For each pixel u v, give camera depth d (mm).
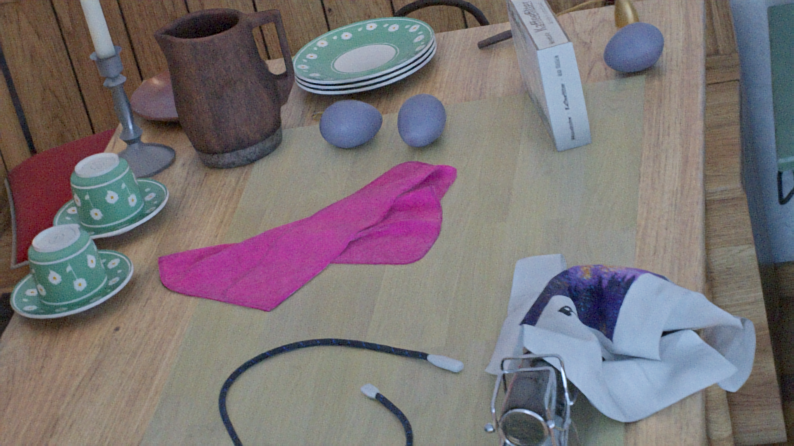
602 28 2735
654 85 2544
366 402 2050
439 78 2711
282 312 2250
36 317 2327
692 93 2501
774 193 3429
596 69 2625
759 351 3071
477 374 2049
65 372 2243
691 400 1927
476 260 2255
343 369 2116
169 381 2174
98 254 2368
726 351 2079
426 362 2091
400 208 2392
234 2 3323
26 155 3479
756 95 3349
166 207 2552
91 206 2494
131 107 2646
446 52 2782
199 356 2206
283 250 2351
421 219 2362
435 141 2543
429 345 2119
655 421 1910
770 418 3125
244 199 2521
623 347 1980
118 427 2116
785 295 3503
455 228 2331
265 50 3357
